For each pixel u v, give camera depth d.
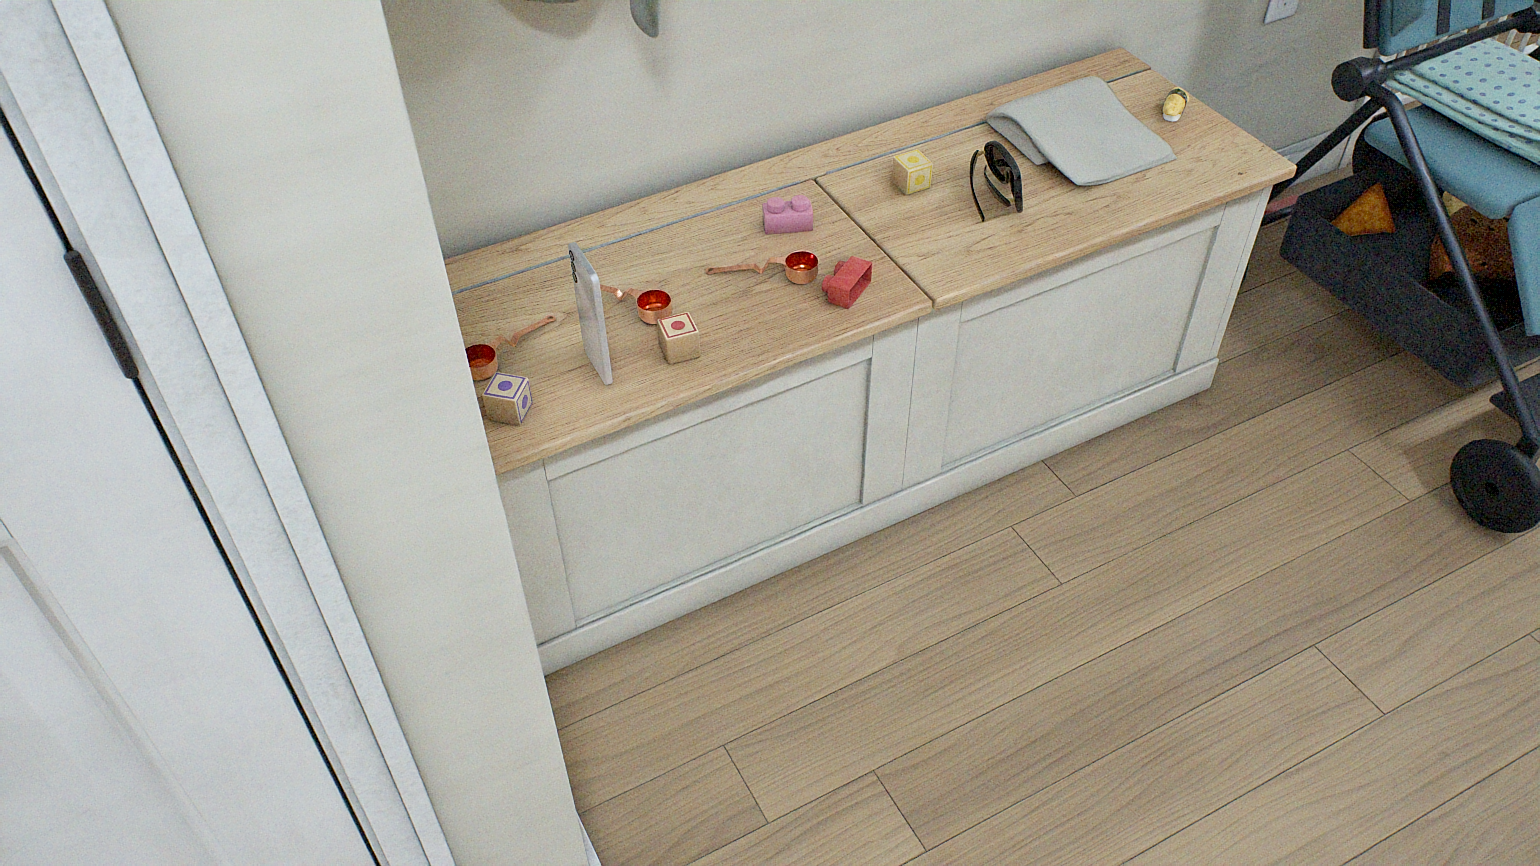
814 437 1.748
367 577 1.000
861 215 1.752
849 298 1.624
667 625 1.832
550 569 1.644
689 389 1.512
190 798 1.068
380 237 0.811
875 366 1.700
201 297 0.761
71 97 0.662
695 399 1.521
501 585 1.083
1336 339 2.246
